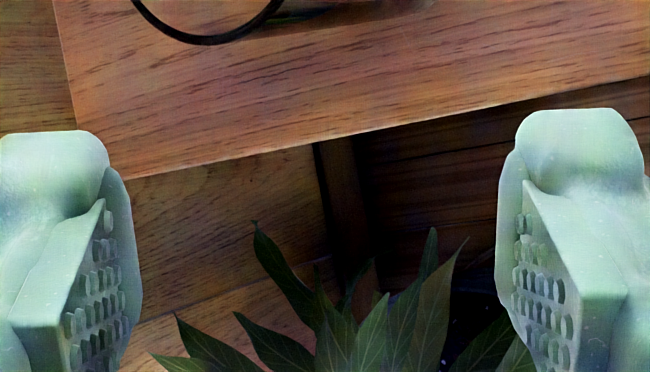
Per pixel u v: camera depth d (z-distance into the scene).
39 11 0.748
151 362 0.801
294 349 0.754
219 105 0.506
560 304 0.108
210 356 0.698
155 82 0.528
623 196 0.120
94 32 0.548
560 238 0.110
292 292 0.790
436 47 0.435
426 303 0.701
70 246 0.111
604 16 0.392
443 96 0.436
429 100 0.440
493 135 1.021
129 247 0.130
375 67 0.453
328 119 0.471
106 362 0.117
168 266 0.835
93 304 0.114
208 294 0.876
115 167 0.554
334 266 1.066
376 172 1.104
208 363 0.634
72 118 0.762
